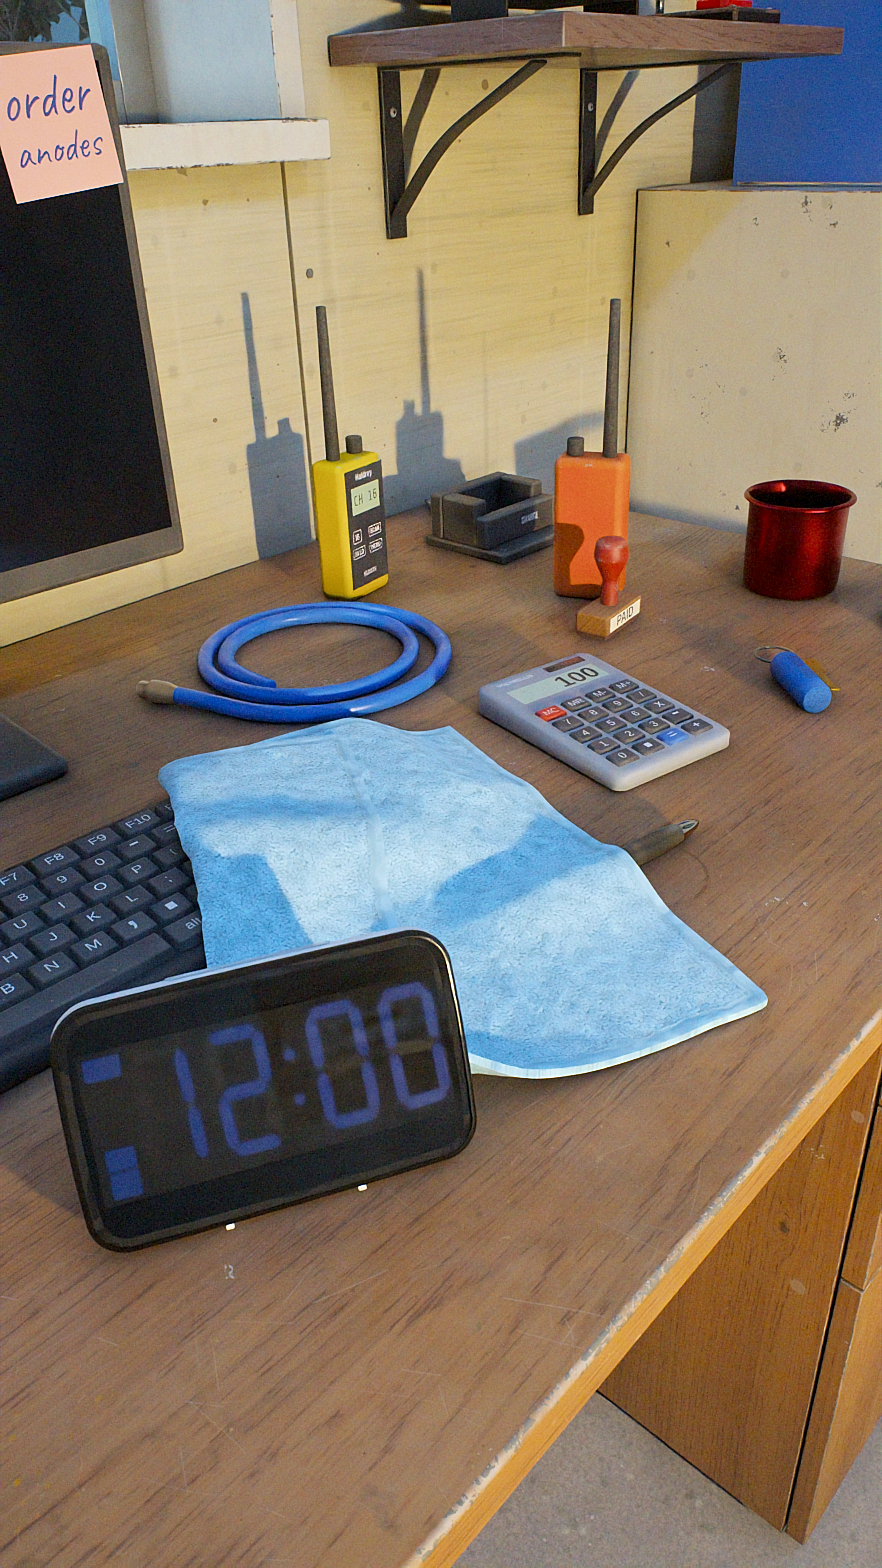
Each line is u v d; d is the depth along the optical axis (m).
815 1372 0.870
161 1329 0.389
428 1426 0.357
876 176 1.208
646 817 0.663
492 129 1.135
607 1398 1.124
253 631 0.908
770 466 1.348
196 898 0.574
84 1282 0.406
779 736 0.743
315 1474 0.345
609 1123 0.462
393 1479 0.343
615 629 0.893
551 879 0.583
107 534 0.760
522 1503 1.041
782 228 1.230
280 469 1.074
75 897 0.572
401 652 0.882
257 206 0.966
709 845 0.635
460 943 0.556
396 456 1.181
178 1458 0.351
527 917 0.563
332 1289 0.400
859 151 1.209
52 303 0.684
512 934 0.557
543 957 0.547
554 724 0.731
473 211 1.151
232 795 0.634
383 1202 0.432
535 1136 0.457
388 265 1.092
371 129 1.028
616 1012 0.513
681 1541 1.009
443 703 0.802
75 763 0.743
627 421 1.465
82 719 0.799
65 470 0.725
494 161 1.151
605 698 0.760
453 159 1.110
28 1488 0.345
